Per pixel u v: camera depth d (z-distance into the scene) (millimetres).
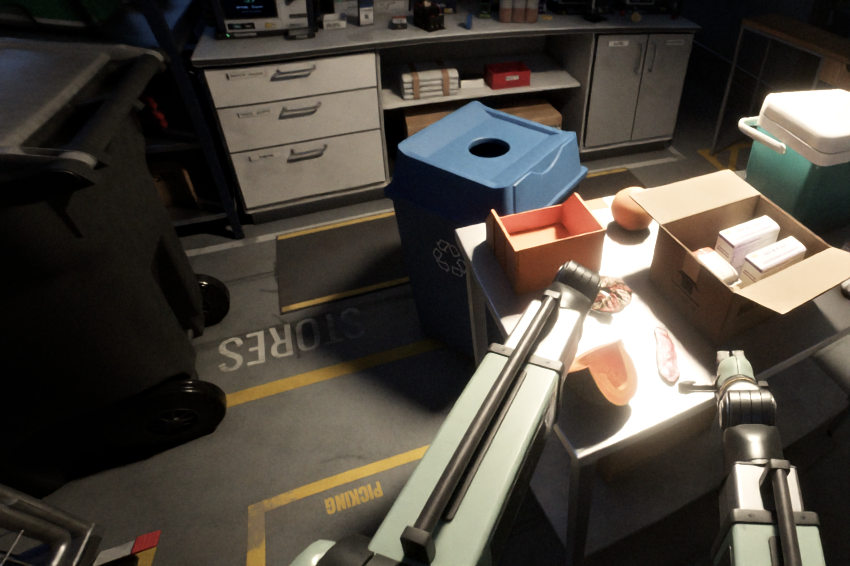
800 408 1815
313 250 2176
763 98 4191
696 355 1072
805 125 1317
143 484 1258
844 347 2434
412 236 1663
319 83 2029
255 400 1527
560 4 2791
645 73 3128
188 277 1475
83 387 1094
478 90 2697
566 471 1446
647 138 3465
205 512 1232
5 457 1108
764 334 1160
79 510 1200
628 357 941
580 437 862
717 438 1652
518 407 493
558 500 1364
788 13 3828
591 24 2741
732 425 595
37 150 835
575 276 746
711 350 1091
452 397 1790
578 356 958
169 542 1170
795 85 3922
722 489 535
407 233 1664
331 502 1343
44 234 901
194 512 1227
